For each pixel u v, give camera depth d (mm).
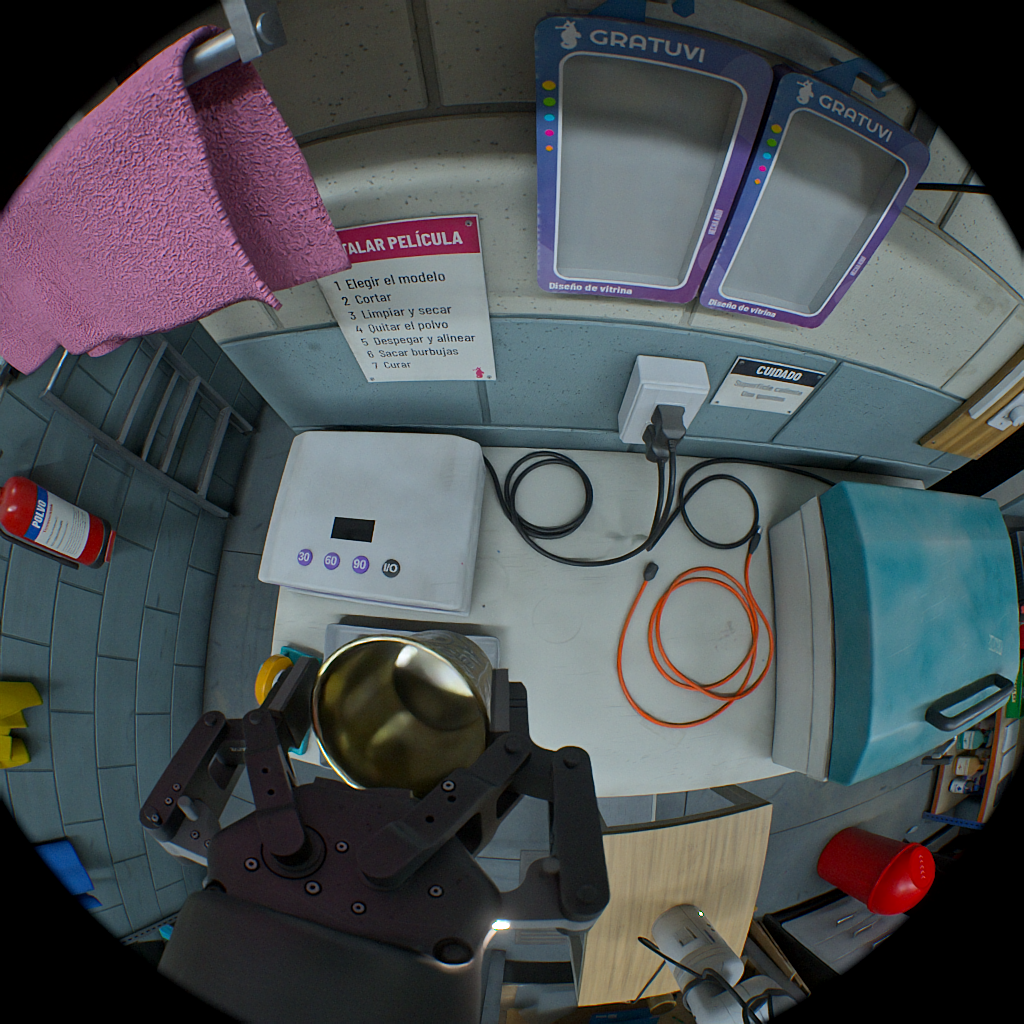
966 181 91
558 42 105
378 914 64
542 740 463
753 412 462
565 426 551
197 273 106
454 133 196
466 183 235
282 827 77
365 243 282
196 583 1403
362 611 530
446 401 505
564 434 562
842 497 356
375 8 102
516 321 372
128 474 1036
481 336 388
